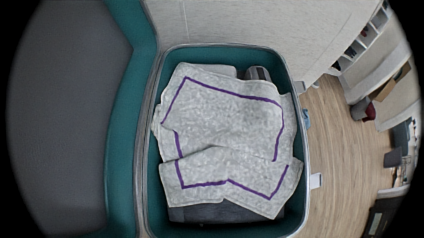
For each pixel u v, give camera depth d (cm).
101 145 19.1
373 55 42.6
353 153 72.8
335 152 74.5
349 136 79.1
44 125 6.4
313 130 81.5
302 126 24.1
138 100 24.7
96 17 13.0
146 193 19.5
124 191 18.1
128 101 24.7
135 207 16.9
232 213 23.9
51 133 7.7
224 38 42.9
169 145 27.7
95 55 16.3
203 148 28.2
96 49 16.1
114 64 22.5
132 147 21.3
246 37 42.0
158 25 34.9
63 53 8.5
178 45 31.6
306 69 56.2
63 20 5.6
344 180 64.6
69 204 7.4
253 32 39.5
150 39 28.1
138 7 18.7
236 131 29.6
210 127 30.2
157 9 28.8
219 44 31.9
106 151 20.5
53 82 7.8
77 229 6.0
